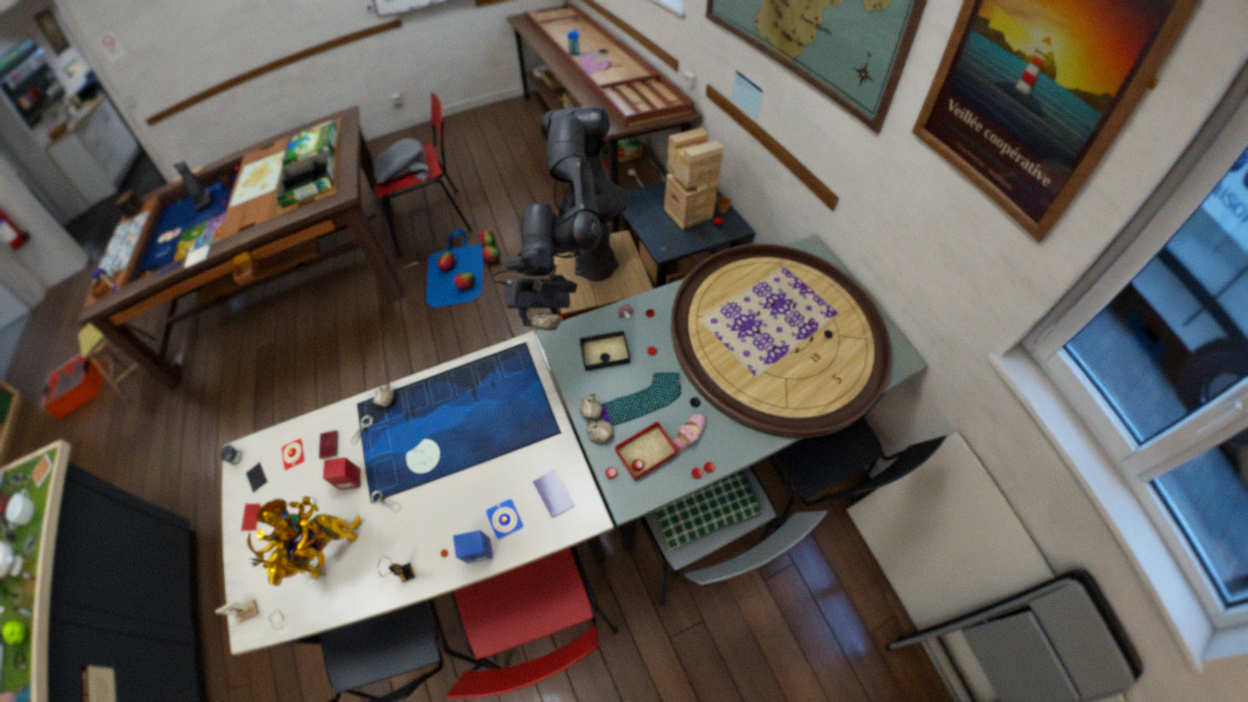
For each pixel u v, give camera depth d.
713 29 1.956
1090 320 0.975
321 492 1.241
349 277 2.752
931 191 1.254
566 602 1.338
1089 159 0.755
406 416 1.394
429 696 1.484
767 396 1.405
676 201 2.247
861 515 1.825
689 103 2.290
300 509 0.994
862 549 1.805
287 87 3.035
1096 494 0.921
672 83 2.428
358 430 1.357
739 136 2.119
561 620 1.304
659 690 1.522
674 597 1.732
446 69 3.566
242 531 1.150
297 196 2.018
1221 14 0.387
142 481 1.904
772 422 1.368
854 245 1.670
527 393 1.443
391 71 3.364
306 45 2.877
